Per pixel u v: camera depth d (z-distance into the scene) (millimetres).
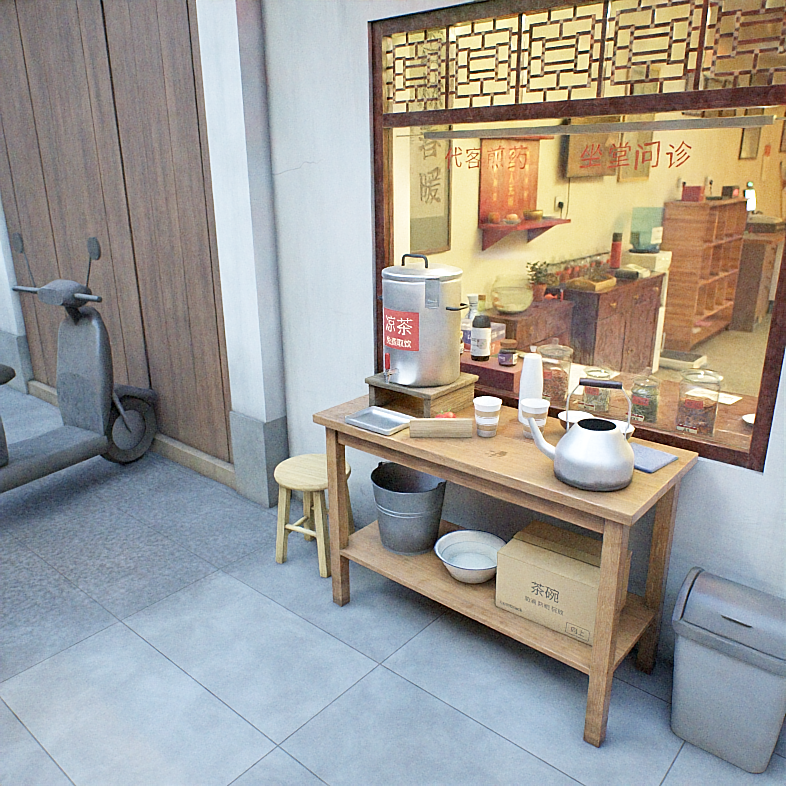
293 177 2911
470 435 2177
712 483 2061
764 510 1982
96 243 3177
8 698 2189
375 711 2120
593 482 1799
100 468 3861
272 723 2079
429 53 2380
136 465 3894
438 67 2370
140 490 3592
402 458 2222
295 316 3125
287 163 2914
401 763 1935
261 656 2364
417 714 2107
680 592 1914
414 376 2300
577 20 2026
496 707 2130
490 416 2149
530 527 2291
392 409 2439
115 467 3871
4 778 1902
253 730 2054
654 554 2135
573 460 1814
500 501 2611
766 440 1950
